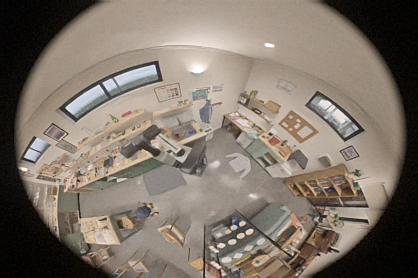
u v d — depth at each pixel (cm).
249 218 104.3
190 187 162.1
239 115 239.5
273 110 136.1
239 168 199.4
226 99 188.1
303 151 117.9
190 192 153.6
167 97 111.3
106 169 84.2
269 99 145.0
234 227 69.4
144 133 33.0
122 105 75.0
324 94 46.7
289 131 137.2
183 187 160.4
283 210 70.1
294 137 130.2
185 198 142.0
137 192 128.6
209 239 65.6
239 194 152.4
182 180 171.7
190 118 181.3
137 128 108.1
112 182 107.2
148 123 116.5
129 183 139.2
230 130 267.3
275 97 130.2
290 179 147.7
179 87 106.8
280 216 60.3
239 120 219.3
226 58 90.9
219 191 158.8
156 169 182.0
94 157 79.7
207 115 187.5
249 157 222.3
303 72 52.7
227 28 16.2
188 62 77.5
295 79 73.8
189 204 132.4
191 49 60.1
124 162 104.1
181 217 106.1
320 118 68.8
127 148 27.0
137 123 114.2
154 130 36.2
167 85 93.8
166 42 33.4
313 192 72.7
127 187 129.5
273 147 146.6
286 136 149.3
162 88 94.1
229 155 225.2
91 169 70.3
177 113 150.0
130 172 125.5
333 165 52.2
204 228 81.7
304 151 115.6
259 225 64.9
